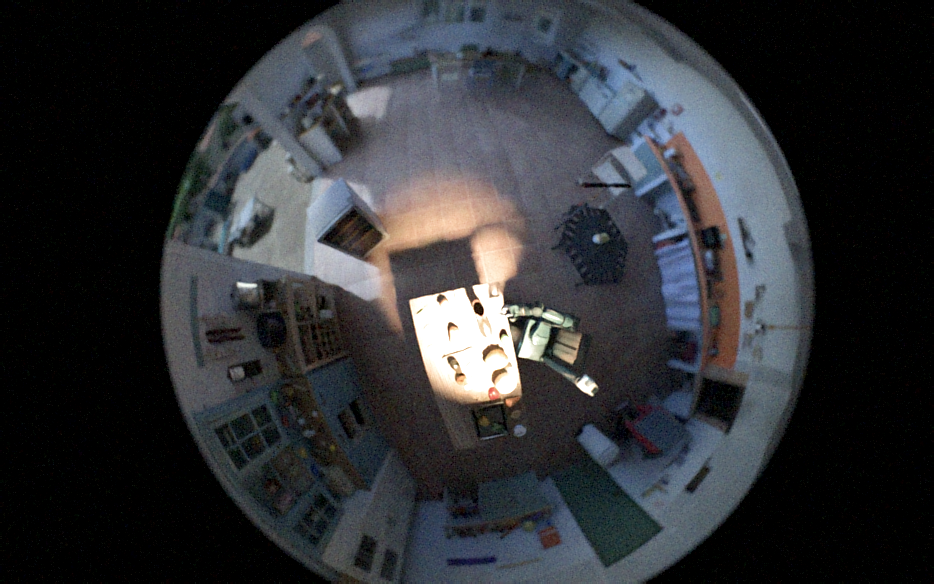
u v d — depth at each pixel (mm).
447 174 2111
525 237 2181
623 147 1487
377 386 1880
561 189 2292
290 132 808
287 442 544
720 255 1411
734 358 1088
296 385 947
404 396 1916
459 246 2084
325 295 1749
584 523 888
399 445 1849
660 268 2454
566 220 1927
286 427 713
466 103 2224
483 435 1165
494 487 1776
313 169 1685
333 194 1117
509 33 1337
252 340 689
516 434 1142
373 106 2011
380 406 1864
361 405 1748
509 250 2149
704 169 1136
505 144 2238
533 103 2397
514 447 2032
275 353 940
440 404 1151
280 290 977
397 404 1897
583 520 947
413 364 1956
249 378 533
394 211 2010
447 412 1153
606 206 2384
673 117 1097
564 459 2107
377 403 1862
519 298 2134
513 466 2012
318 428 958
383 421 1851
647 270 2434
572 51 1558
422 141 2094
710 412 1208
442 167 2108
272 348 882
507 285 2125
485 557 612
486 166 2179
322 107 1003
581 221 2014
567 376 918
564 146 2374
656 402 2184
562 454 2107
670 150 1514
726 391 1094
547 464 2071
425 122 2115
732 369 979
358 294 1914
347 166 1936
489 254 2119
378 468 1343
